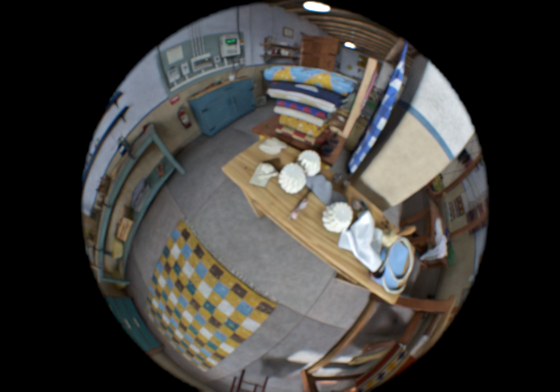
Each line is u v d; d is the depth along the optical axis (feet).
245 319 2.001
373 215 1.310
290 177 1.132
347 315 2.049
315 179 1.398
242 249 2.811
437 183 3.800
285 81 1.165
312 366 1.131
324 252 1.138
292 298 2.349
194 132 4.476
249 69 3.894
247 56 2.905
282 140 2.001
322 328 1.925
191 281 2.264
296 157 1.634
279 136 2.034
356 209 1.245
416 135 0.632
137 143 1.205
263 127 2.103
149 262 2.174
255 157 1.619
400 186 1.308
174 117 2.878
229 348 1.406
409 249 1.064
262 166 1.428
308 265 2.704
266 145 1.659
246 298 2.273
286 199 1.363
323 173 1.535
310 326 1.978
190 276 2.322
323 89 1.038
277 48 3.265
